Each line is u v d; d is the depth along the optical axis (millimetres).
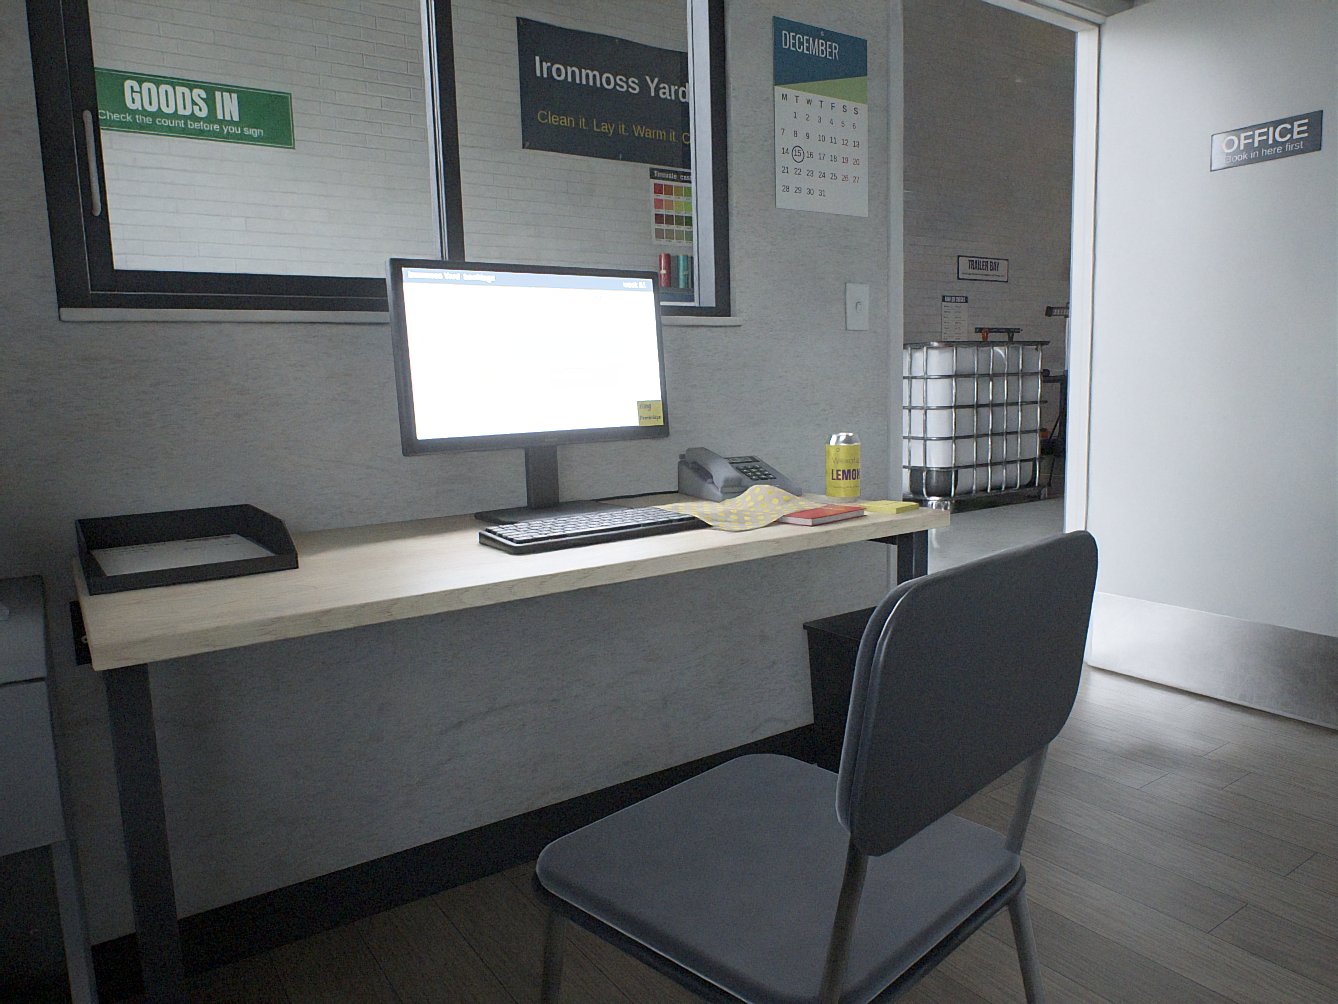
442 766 1804
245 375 1537
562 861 1017
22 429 1370
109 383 1428
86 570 1149
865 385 2358
